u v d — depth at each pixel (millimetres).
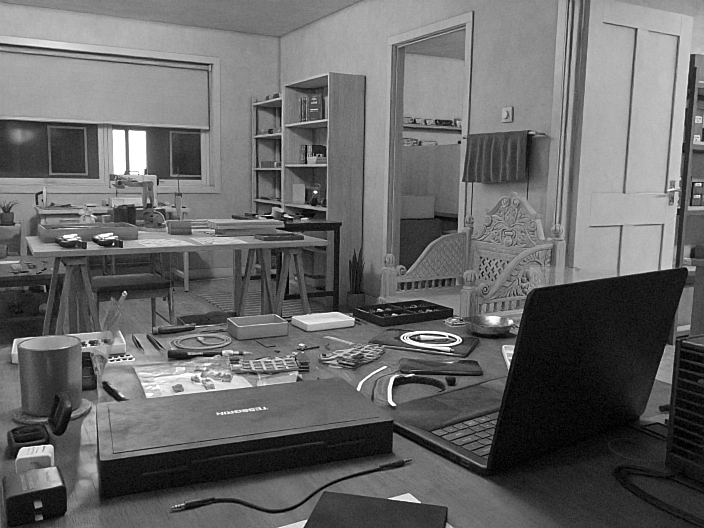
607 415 863
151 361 1175
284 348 1277
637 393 893
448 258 3782
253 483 724
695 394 738
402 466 773
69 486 710
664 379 3582
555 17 3490
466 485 729
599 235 3691
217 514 658
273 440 749
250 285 6270
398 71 4905
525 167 3610
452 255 3795
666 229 3947
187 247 2863
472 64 4098
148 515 653
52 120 5868
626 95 3652
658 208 3887
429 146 5777
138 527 631
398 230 5101
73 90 5928
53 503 644
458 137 7950
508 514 668
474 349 1295
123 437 737
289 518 653
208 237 3232
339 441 781
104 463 680
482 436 834
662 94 3796
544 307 697
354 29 5364
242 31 6470
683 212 4195
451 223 8065
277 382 1026
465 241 3830
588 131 3526
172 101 6360
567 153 3517
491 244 3679
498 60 3890
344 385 932
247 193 6748
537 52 3615
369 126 5232
